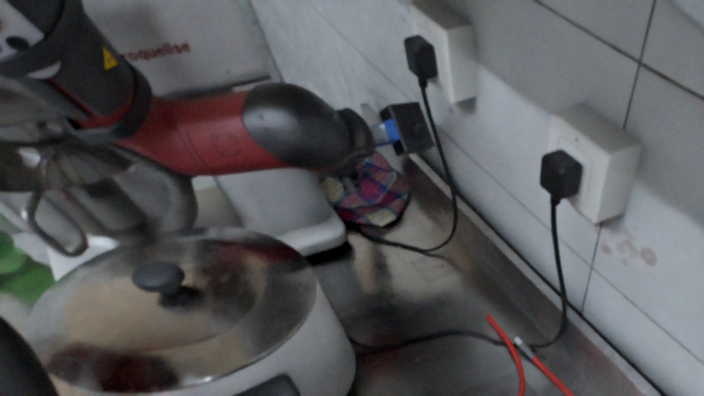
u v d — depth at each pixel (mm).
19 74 463
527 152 627
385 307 832
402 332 799
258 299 554
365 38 912
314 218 883
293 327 548
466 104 705
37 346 541
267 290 562
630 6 406
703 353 527
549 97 540
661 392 636
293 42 1361
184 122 578
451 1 619
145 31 610
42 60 458
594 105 488
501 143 672
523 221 725
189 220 813
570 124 478
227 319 538
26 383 399
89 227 721
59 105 507
